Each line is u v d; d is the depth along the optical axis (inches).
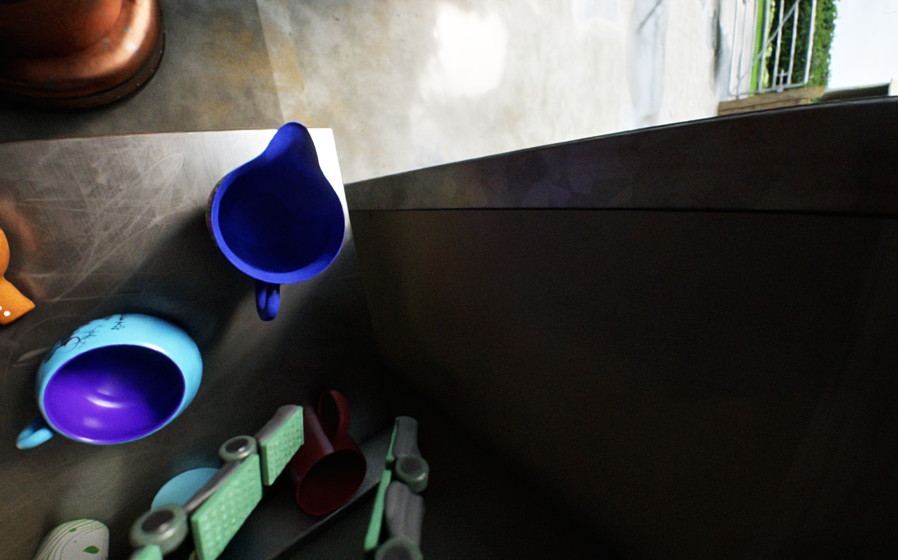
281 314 13.55
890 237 4.33
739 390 6.78
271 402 14.01
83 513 10.26
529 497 14.08
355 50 45.61
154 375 10.85
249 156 11.60
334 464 15.02
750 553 7.38
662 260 7.38
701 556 8.54
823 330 5.35
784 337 5.88
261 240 12.36
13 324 8.45
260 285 11.45
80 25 21.30
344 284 15.17
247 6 36.28
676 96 139.46
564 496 12.85
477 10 58.11
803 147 4.92
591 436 10.77
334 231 10.22
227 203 11.16
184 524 3.84
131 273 10.08
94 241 9.33
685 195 6.61
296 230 12.92
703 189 6.31
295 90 41.76
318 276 14.27
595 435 10.61
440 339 17.39
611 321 8.94
